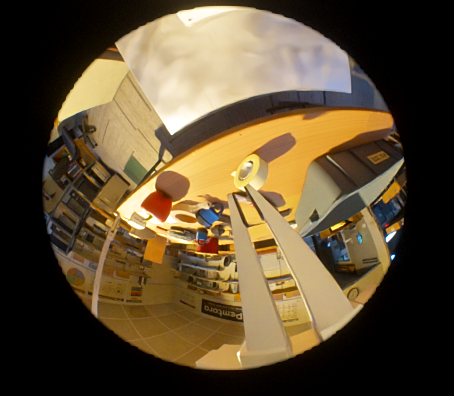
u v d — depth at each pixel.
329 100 0.374
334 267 1.531
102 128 0.534
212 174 0.175
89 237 0.512
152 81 0.052
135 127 0.701
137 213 0.359
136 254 1.293
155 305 0.933
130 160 1.032
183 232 0.420
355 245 0.875
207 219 0.237
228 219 0.302
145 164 1.116
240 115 0.721
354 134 0.066
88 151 0.638
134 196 0.246
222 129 0.832
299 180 0.177
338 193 0.075
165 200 0.202
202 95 0.078
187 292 1.629
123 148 0.865
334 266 1.553
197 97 0.079
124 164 1.075
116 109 0.454
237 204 0.071
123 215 0.458
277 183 0.187
